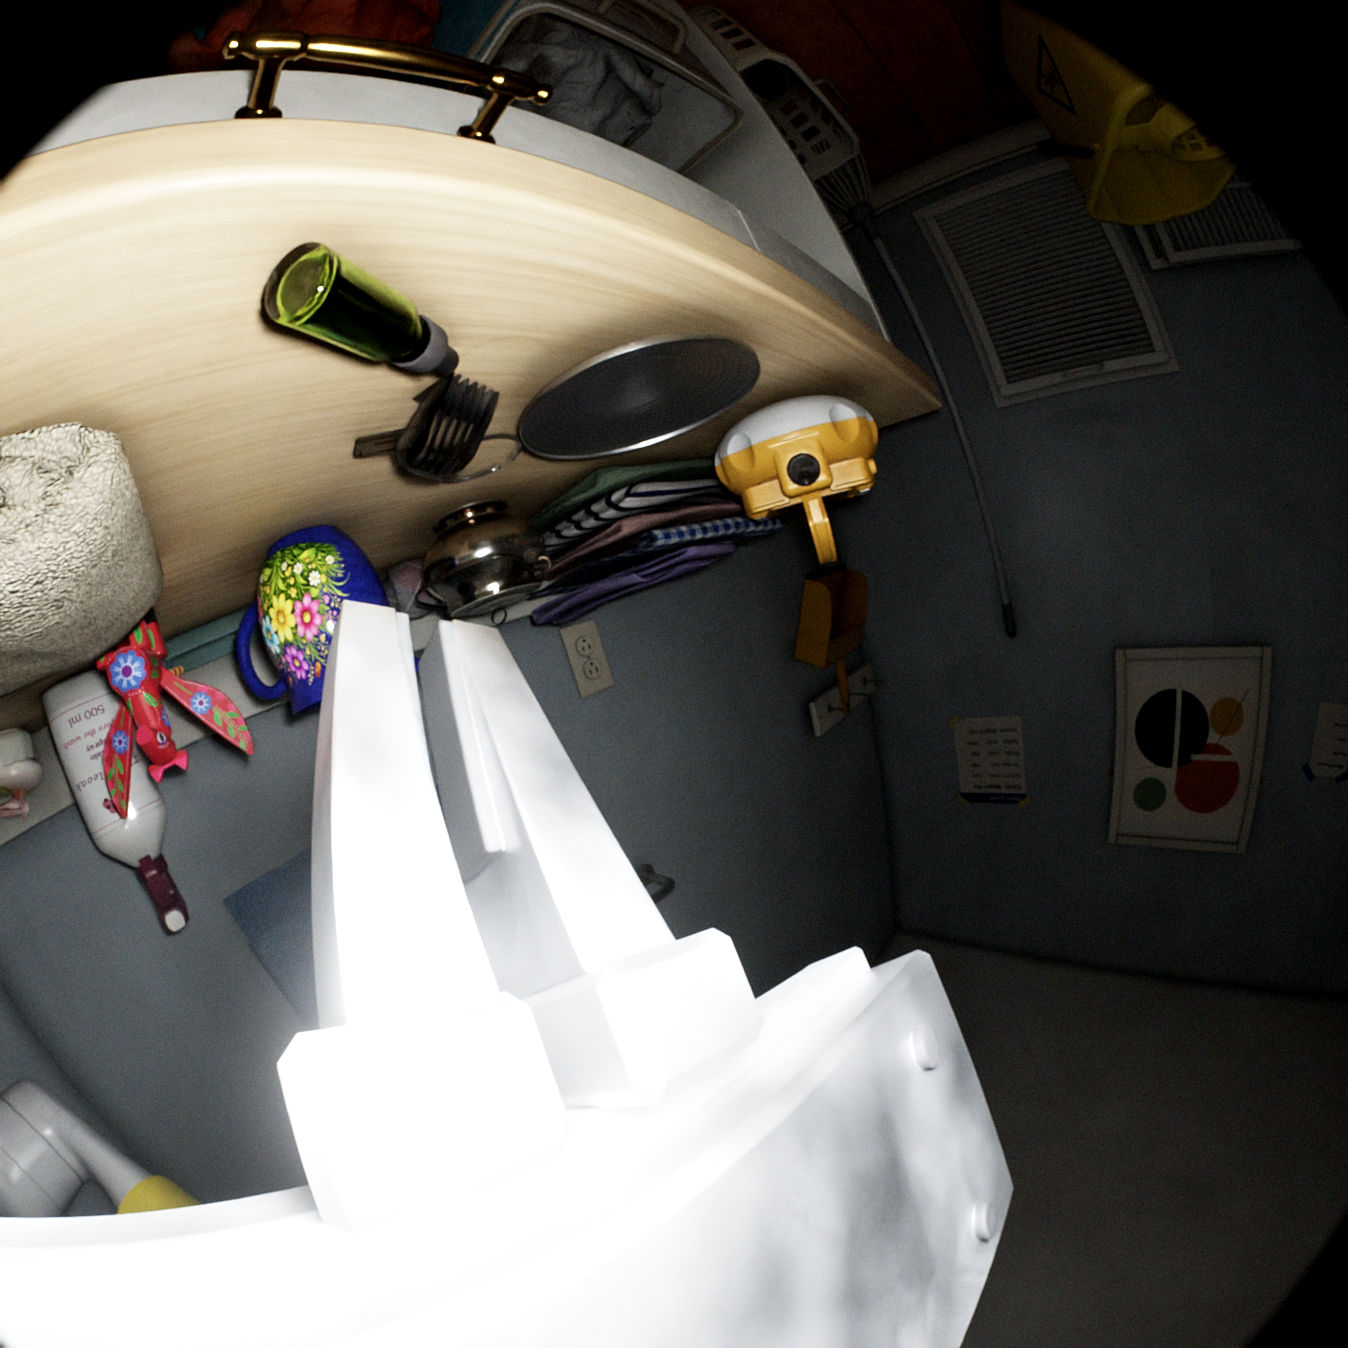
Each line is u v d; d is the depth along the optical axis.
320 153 0.051
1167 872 0.882
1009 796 1.233
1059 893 1.181
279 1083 0.482
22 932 0.282
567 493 0.426
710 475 0.477
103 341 0.060
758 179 0.340
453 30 0.126
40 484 0.074
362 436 0.202
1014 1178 0.721
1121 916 1.024
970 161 0.481
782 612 1.149
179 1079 0.395
